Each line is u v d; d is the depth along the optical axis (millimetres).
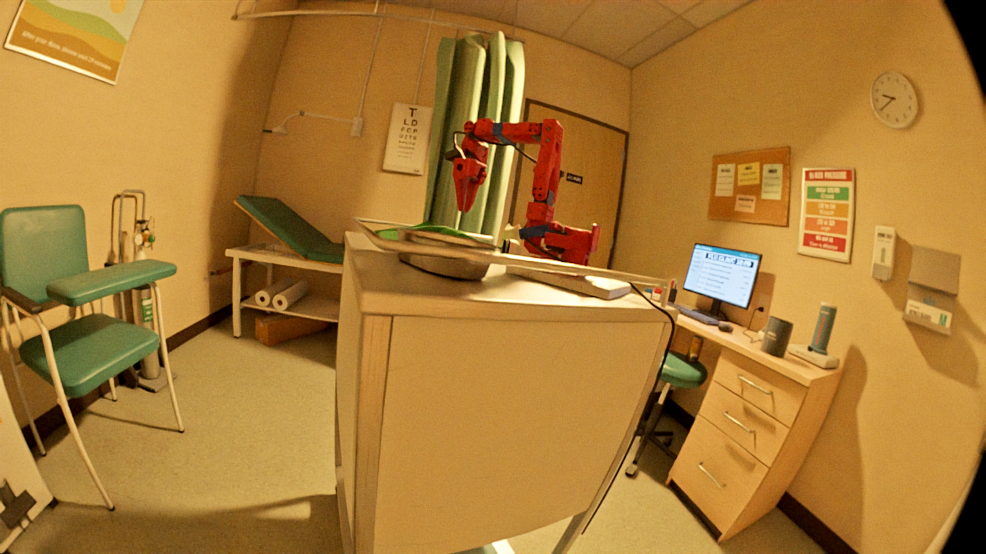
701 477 857
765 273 1145
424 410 290
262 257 1830
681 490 961
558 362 335
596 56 2389
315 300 2310
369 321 254
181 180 1411
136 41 731
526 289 365
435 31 2255
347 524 678
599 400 379
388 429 282
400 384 276
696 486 863
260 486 847
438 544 348
